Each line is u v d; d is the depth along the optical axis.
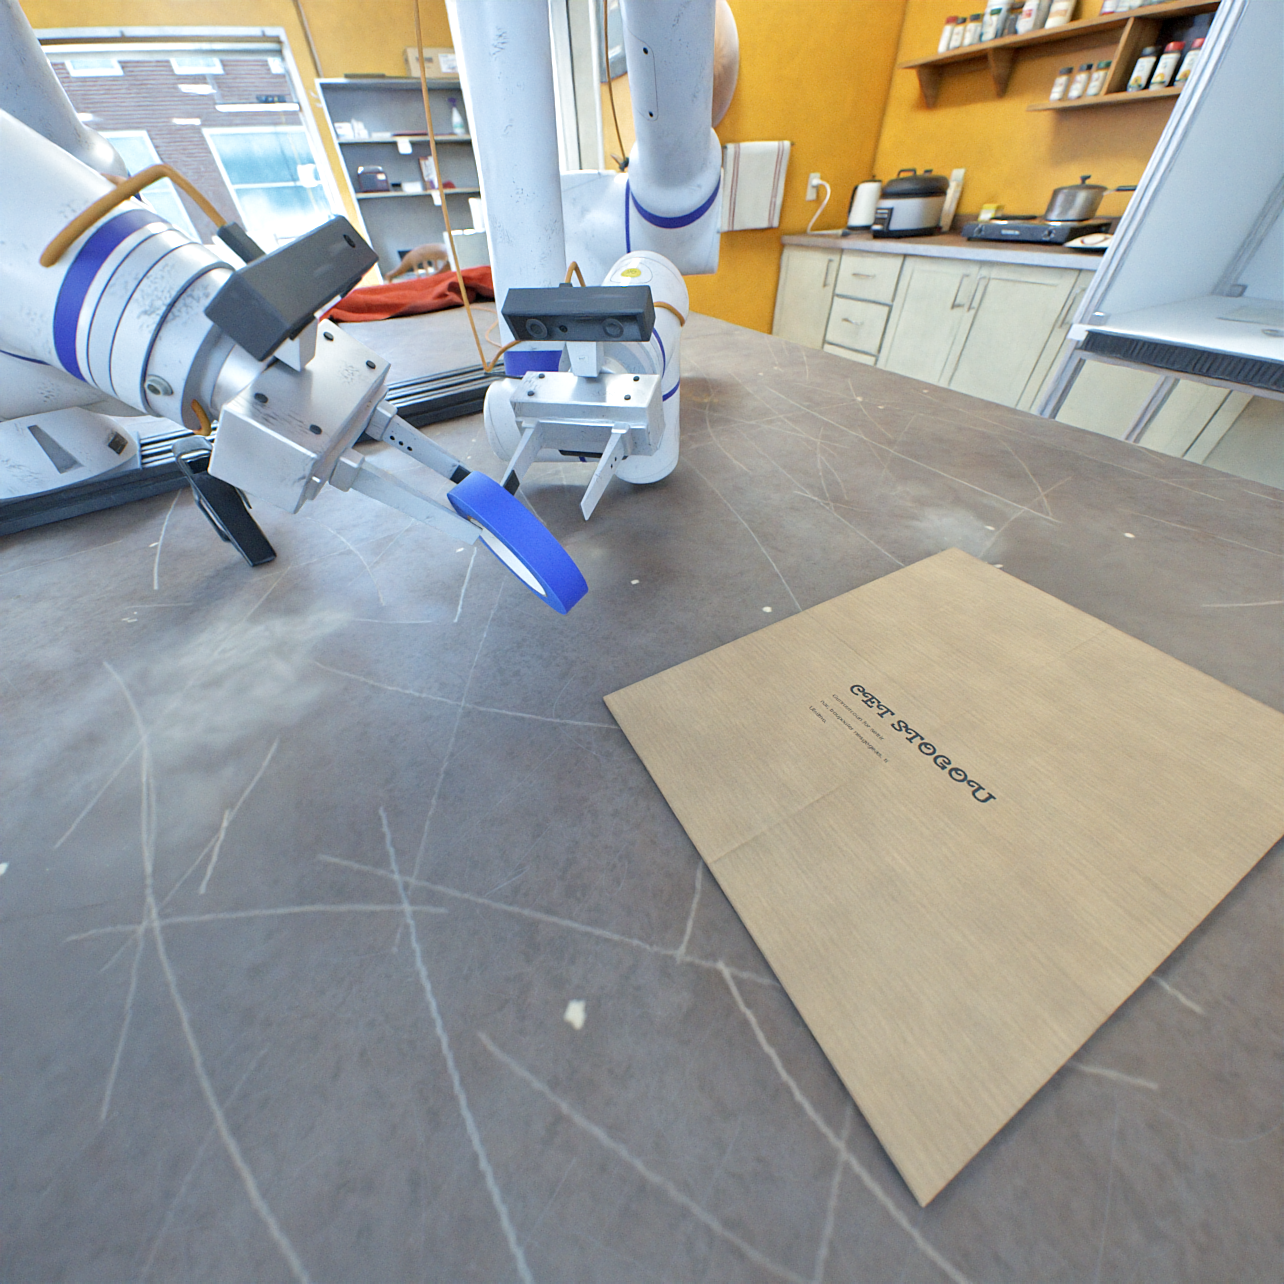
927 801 0.311
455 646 0.449
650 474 0.639
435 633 0.463
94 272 0.229
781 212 2.889
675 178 0.774
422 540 0.592
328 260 0.261
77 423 0.655
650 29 0.579
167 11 3.913
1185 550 0.502
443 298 1.754
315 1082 0.230
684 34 0.584
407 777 0.349
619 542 0.568
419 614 0.486
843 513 0.591
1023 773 0.323
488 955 0.264
